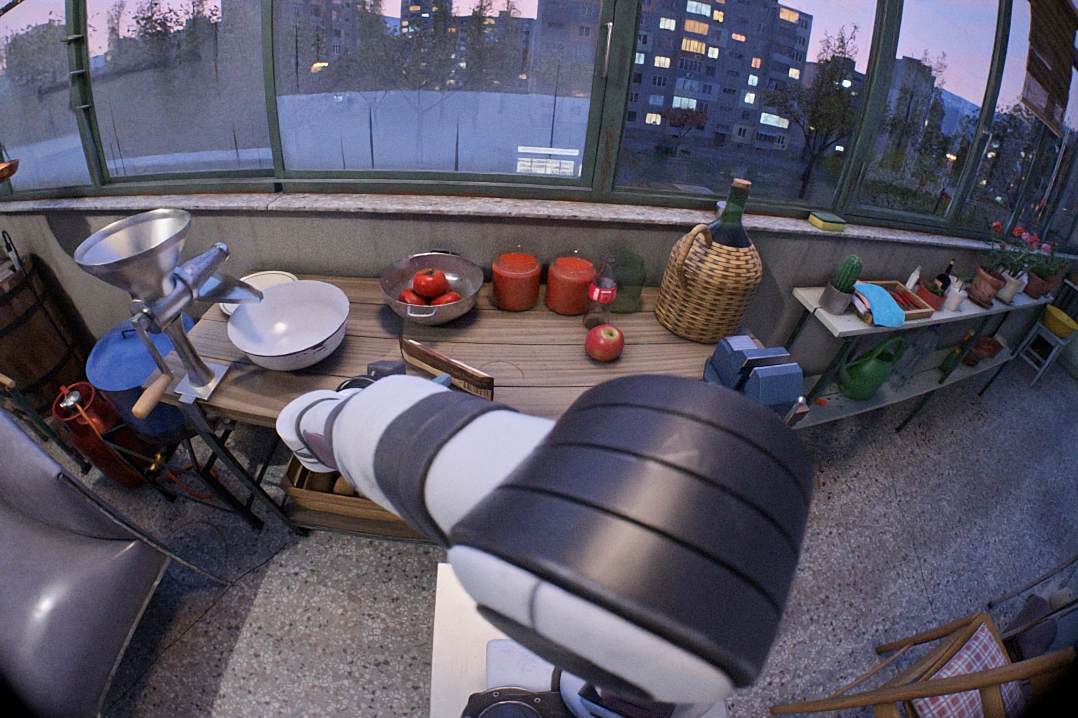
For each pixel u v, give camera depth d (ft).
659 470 0.184
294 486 2.631
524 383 2.007
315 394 0.901
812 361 3.810
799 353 3.699
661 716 0.276
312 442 0.594
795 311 3.350
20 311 2.010
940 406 4.302
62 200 2.348
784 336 3.521
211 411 1.571
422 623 2.223
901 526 2.627
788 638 1.854
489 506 0.199
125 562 1.176
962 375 3.546
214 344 1.940
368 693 1.499
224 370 1.746
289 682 1.391
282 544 2.647
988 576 1.431
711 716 0.670
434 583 2.616
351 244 2.740
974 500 2.504
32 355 2.097
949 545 2.105
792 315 3.374
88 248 1.106
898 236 2.904
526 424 0.306
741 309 2.251
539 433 0.284
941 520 2.471
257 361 1.651
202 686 1.019
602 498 0.173
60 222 2.383
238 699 1.057
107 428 2.327
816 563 2.548
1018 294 3.170
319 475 2.929
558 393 1.954
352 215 2.624
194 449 3.333
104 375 1.842
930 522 2.515
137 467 2.341
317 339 2.120
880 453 3.739
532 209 2.617
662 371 2.134
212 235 2.622
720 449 0.193
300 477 2.855
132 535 1.335
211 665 1.250
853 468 3.615
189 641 1.365
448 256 2.682
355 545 2.842
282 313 2.158
